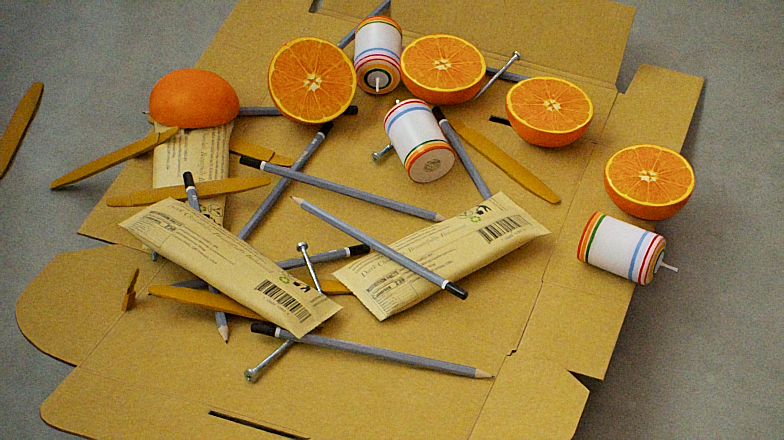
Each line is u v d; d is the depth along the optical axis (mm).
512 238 1288
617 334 1257
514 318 1260
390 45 1409
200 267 1203
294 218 1312
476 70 1408
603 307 1277
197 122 1337
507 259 1304
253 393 1149
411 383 1185
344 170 1355
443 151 1331
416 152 1325
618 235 1276
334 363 1191
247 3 1489
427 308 1258
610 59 1456
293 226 1306
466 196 1348
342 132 1386
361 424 1140
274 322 1193
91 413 1100
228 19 1472
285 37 1463
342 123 1394
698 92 1463
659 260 1284
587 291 1288
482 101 1430
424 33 1478
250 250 1234
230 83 1415
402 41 1473
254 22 1473
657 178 1336
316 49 1370
